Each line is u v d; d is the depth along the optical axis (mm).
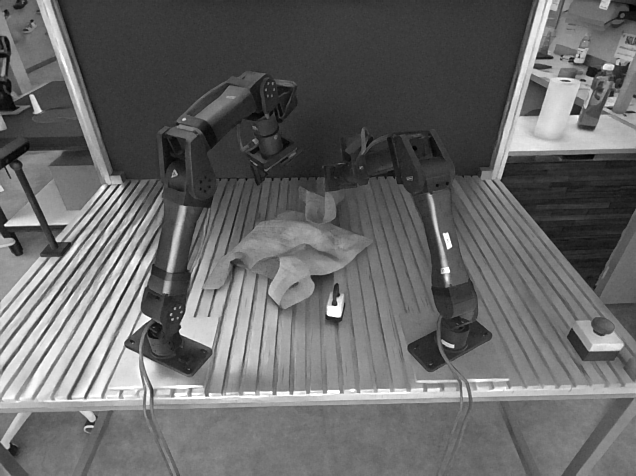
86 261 1141
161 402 813
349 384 817
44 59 6836
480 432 1623
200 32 1264
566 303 1006
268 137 920
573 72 2536
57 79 6084
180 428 1637
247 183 1523
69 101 2621
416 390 812
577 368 848
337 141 1482
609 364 863
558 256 1158
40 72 6435
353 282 1068
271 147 945
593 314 974
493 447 1574
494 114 1439
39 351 885
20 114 2413
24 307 994
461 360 854
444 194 802
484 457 1543
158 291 787
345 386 813
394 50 1309
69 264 1130
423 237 1235
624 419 913
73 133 2162
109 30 1254
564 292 1036
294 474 1493
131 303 1011
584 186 1792
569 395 853
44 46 6848
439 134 1477
